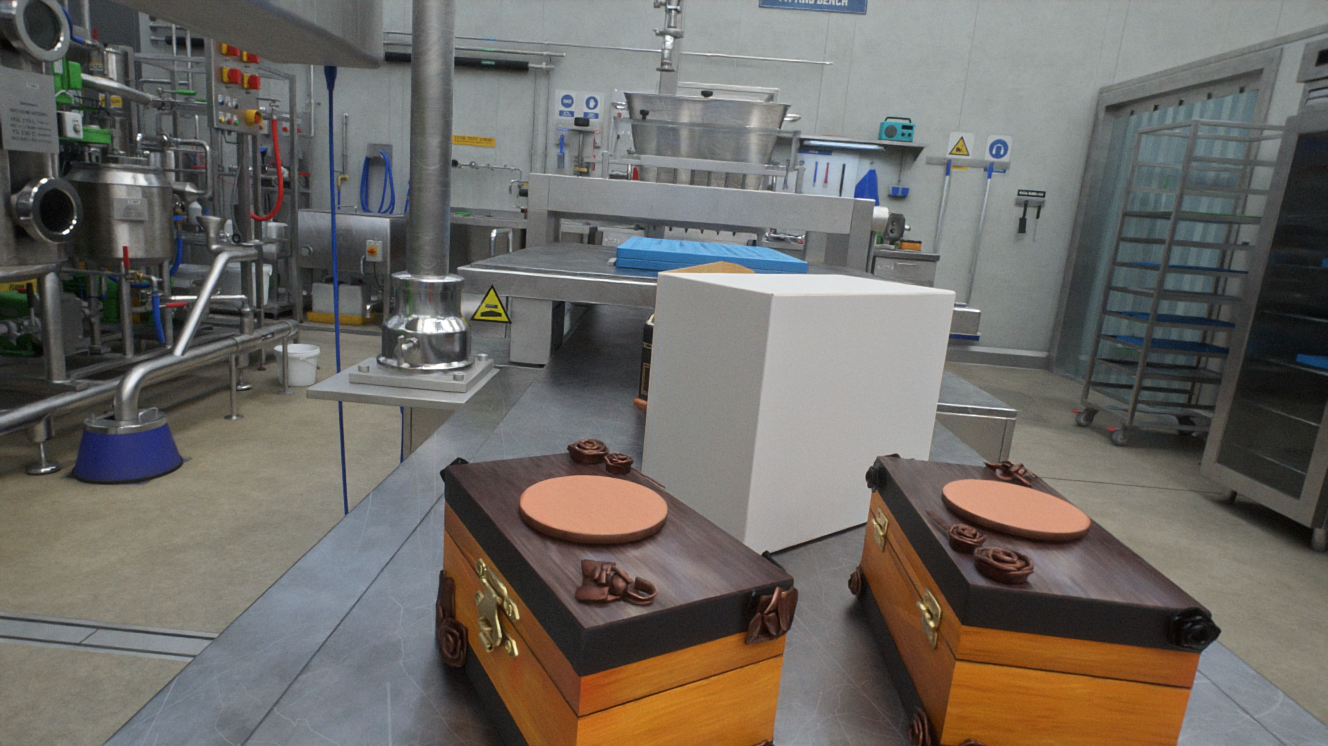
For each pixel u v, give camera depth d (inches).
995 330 243.08
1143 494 128.33
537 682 9.75
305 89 239.26
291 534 89.45
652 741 9.36
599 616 8.70
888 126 226.13
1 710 57.23
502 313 39.41
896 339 19.05
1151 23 222.43
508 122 237.99
